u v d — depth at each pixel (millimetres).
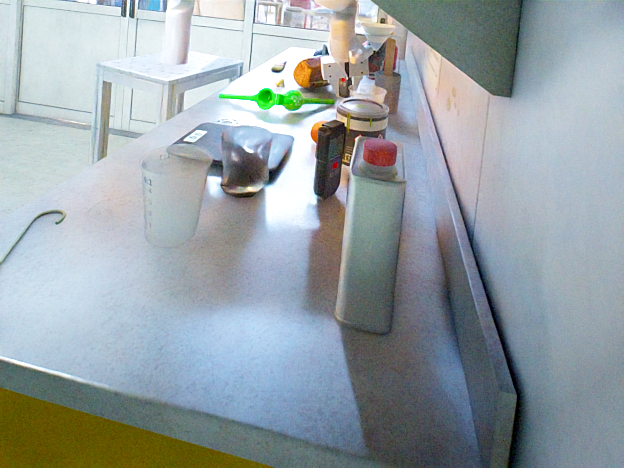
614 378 195
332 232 582
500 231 379
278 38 2719
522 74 364
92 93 3014
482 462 309
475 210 478
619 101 212
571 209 250
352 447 316
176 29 1459
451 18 392
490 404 304
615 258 202
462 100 619
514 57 384
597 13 243
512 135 373
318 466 315
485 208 435
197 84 1388
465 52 391
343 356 391
